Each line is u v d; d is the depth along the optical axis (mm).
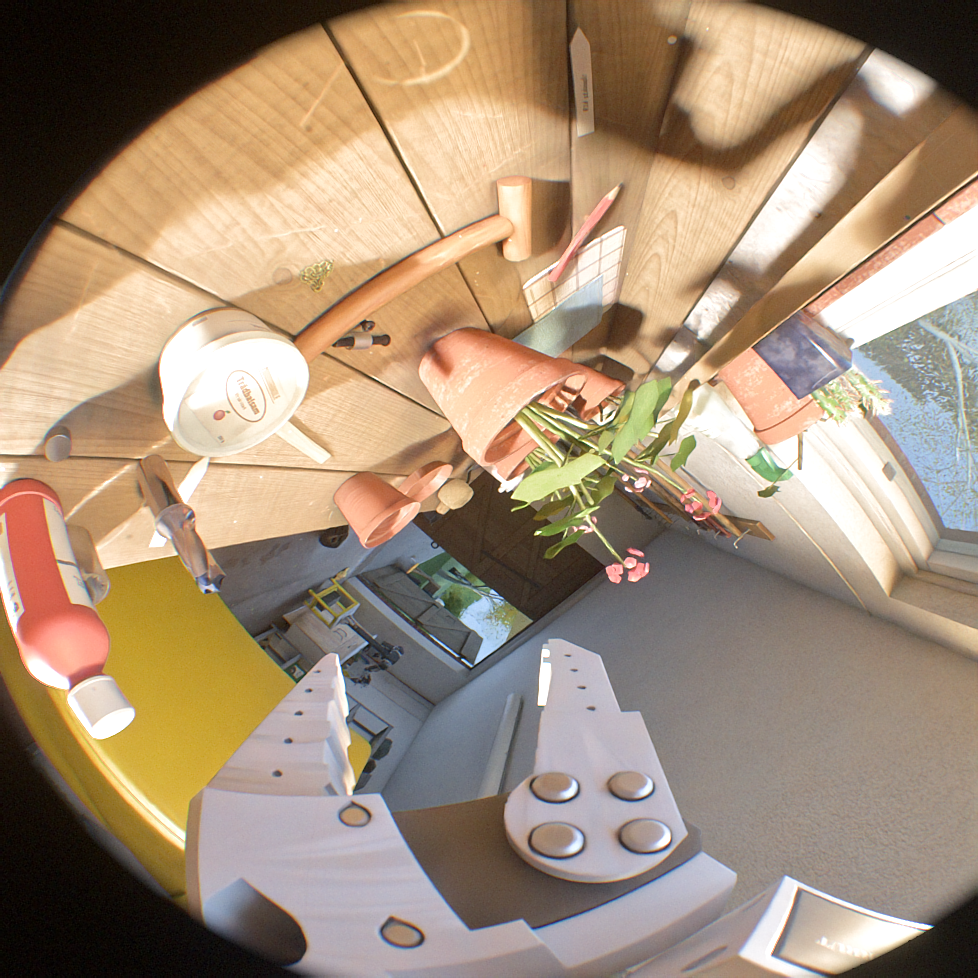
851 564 737
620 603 2793
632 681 1639
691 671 1377
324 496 373
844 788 403
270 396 133
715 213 219
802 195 146
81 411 50
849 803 348
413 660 3798
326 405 251
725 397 643
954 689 385
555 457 347
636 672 1695
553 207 206
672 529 3466
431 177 114
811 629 1039
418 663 3799
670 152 163
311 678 60
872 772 386
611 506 3659
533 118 93
